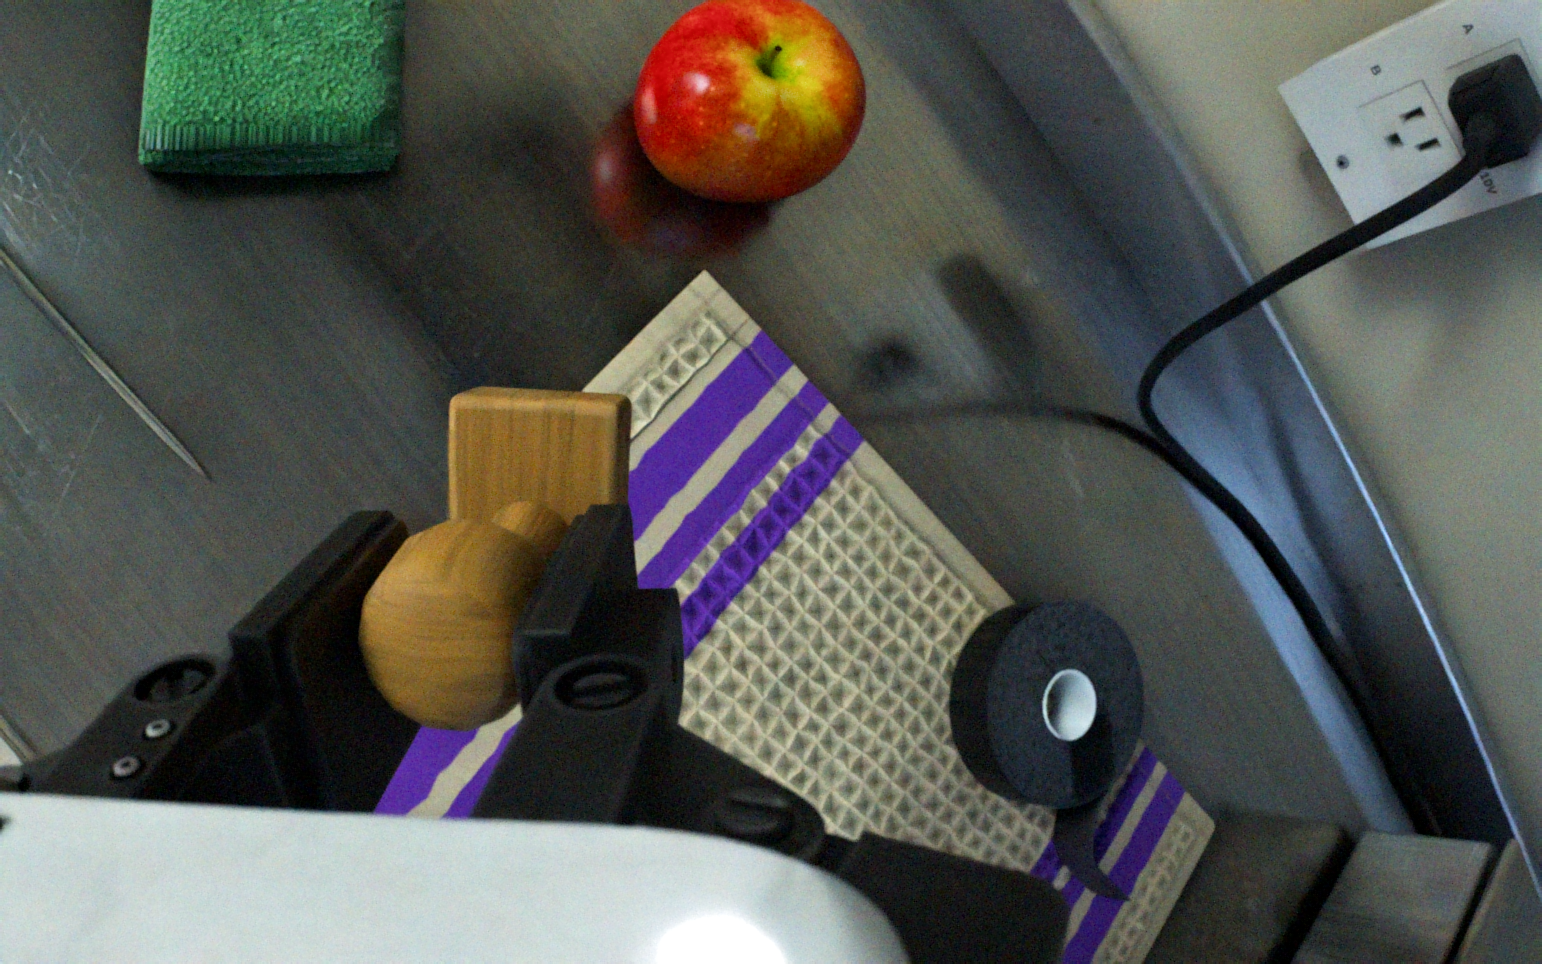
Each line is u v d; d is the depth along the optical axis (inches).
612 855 2.33
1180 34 15.16
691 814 3.26
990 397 16.43
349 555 4.51
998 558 16.27
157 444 9.92
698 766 3.52
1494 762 20.81
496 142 12.34
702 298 13.72
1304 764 20.33
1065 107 16.84
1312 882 20.33
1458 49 11.13
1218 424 19.50
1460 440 16.88
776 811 3.21
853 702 14.53
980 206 16.67
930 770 15.14
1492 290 14.49
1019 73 16.93
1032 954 2.81
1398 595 19.43
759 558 13.92
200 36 9.55
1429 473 17.89
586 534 4.68
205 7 9.56
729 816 3.13
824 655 14.34
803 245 14.78
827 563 14.48
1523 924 17.60
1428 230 14.61
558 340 12.71
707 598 13.47
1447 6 10.82
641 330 13.34
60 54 9.23
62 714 9.12
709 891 2.23
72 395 9.37
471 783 11.59
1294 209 16.13
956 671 15.41
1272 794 19.68
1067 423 17.29
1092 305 17.87
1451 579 19.19
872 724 14.67
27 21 8.98
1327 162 13.70
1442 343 15.84
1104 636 15.87
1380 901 19.03
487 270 12.23
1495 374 15.46
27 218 9.08
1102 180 17.50
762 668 13.82
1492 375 15.52
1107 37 15.47
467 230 12.10
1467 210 12.63
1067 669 15.41
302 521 10.83
